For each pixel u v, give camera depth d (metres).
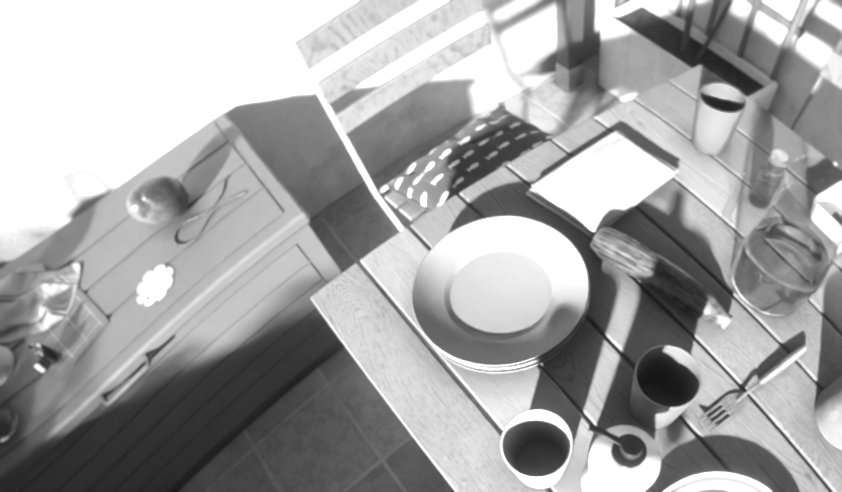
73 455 0.978
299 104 1.193
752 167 0.684
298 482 1.387
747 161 0.687
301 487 1.383
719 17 1.186
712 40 1.319
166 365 1.008
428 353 0.640
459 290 0.629
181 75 0.955
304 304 1.197
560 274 0.620
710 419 0.604
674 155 0.693
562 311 0.608
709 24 1.289
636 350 0.627
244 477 1.400
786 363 0.601
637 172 0.662
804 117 1.306
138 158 1.026
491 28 1.350
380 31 1.156
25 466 0.889
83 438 0.967
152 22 0.867
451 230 0.680
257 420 1.435
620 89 1.590
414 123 1.519
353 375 1.445
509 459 0.543
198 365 1.087
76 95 0.878
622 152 0.673
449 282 0.630
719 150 0.677
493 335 0.614
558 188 0.662
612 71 1.544
